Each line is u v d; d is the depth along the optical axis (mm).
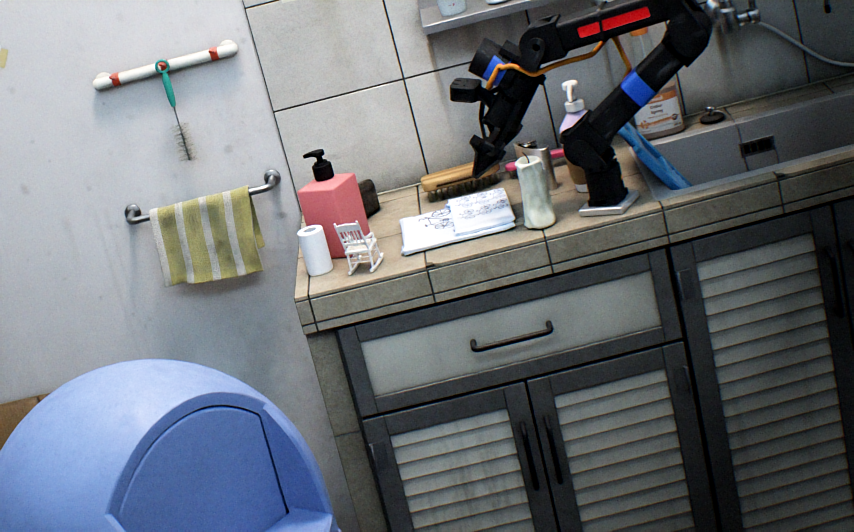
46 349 3479
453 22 3087
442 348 2941
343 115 3301
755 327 2891
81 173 3377
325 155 3324
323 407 3469
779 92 3222
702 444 2968
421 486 3009
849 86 3139
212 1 3270
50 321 3463
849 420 2917
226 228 3303
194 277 3328
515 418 2958
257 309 3424
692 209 2833
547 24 2815
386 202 3278
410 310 2929
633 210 2859
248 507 2201
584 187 3006
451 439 2984
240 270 3320
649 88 2790
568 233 2861
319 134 3314
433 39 3251
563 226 2885
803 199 2816
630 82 2799
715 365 2911
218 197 3297
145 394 2137
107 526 2034
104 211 3394
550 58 2832
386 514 3045
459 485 3006
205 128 3335
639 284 2886
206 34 3288
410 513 3027
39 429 2152
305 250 2992
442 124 3292
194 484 2137
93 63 3318
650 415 2944
